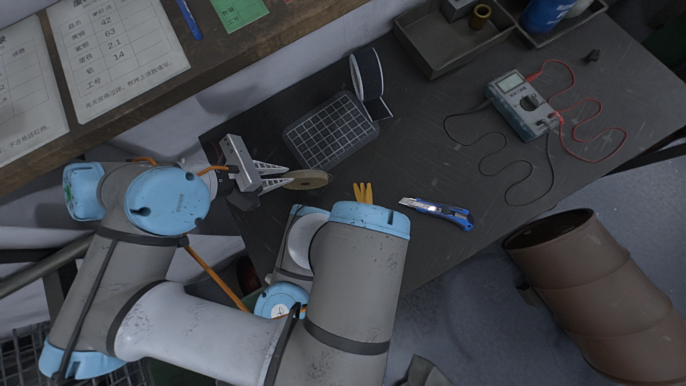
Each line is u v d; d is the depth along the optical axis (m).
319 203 0.608
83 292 0.188
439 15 0.711
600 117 0.604
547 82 0.637
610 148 0.584
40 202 0.383
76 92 0.293
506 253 1.280
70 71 0.301
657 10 1.551
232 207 0.623
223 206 0.964
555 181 0.575
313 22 0.308
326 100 0.676
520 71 0.651
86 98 0.289
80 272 0.195
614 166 0.573
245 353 0.179
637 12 1.559
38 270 0.392
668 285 1.188
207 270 0.260
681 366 0.808
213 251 0.948
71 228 0.405
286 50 0.608
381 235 0.181
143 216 0.193
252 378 0.172
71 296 0.190
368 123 0.646
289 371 0.168
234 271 1.087
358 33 0.682
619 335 0.867
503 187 0.582
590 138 0.593
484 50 0.666
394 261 0.183
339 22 0.617
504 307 1.221
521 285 1.229
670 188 1.293
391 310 0.181
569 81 0.633
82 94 0.291
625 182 1.318
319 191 0.615
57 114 0.287
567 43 0.660
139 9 0.317
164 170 0.206
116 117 0.285
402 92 0.664
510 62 0.660
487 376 1.158
